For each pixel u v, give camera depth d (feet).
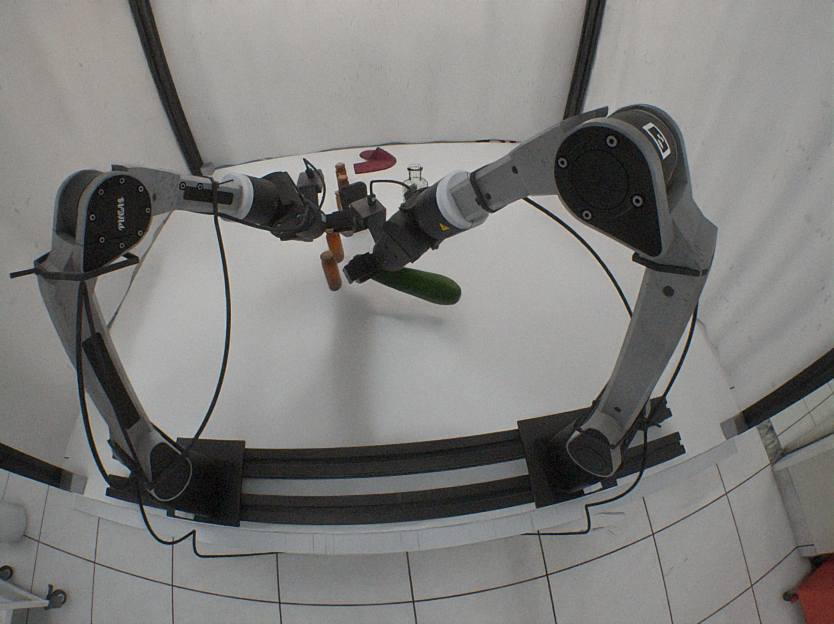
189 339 1.922
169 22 1.977
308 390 1.734
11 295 1.063
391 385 1.760
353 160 3.291
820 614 1.211
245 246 2.475
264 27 2.284
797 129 0.931
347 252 2.403
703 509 2.889
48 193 1.301
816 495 2.100
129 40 1.778
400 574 2.813
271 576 2.698
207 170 3.239
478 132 3.515
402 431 1.602
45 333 1.324
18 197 1.069
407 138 3.485
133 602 2.125
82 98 1.463
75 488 1.136
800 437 3.048
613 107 2.647
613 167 0.466
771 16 0.807
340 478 1.427
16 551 1.960
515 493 1.302
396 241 1.233
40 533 2.270
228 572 2.652
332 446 1.546
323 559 2.882
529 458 1.362
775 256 1.268
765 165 1.236
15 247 1.100
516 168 0.700
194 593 2.405
